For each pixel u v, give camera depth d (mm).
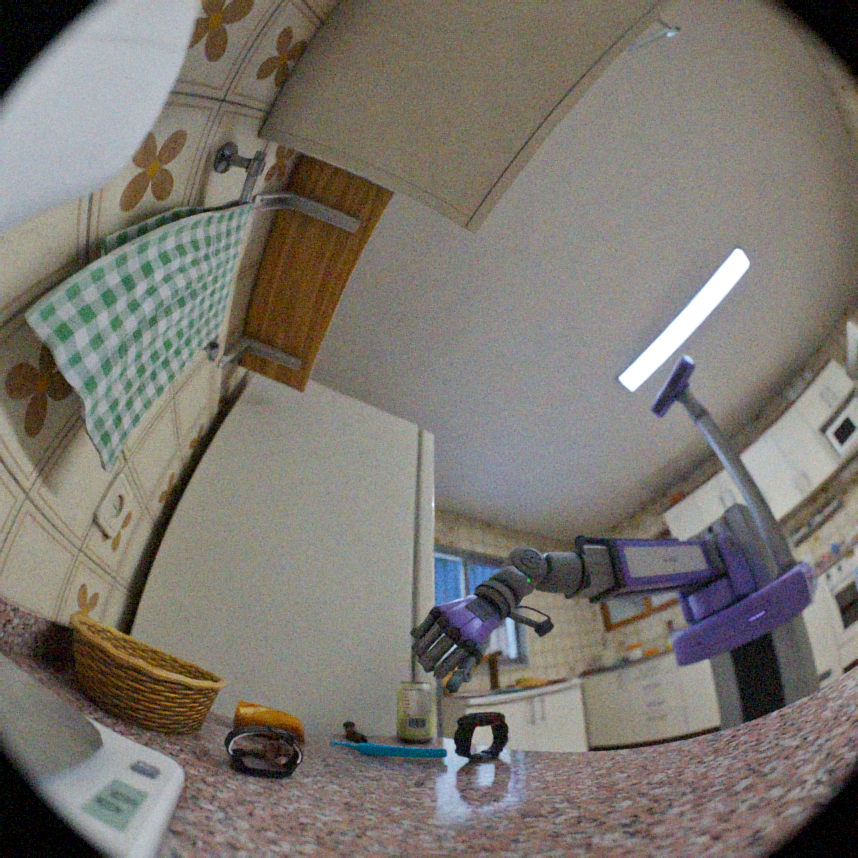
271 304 599
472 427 2064
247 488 590
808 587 228
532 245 1258
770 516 425
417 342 1624
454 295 1443
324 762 187
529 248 1269
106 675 96
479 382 1811
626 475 2521
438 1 125
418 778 171
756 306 1299
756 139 554
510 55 186
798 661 212
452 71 209
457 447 2197
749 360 1606
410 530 760
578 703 1418
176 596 366
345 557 620
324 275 566
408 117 255
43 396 114
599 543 520
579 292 1409
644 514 2927
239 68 120
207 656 333
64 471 158
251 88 161
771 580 395
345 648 484
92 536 217
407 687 393
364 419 929
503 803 108
